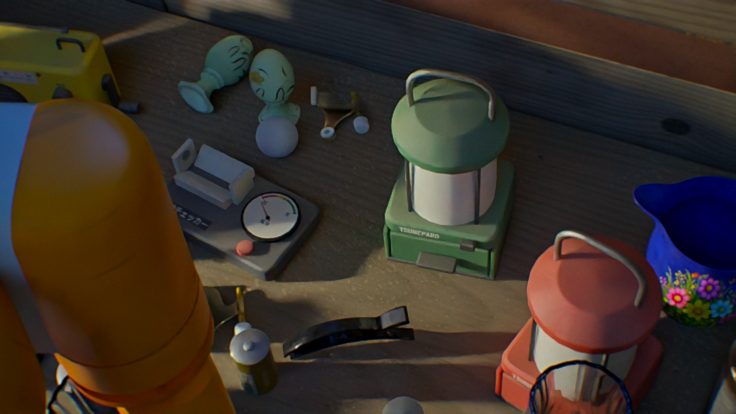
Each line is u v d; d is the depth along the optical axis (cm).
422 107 90.5
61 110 43.4
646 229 103.5
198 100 114.8
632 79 103.8
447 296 100.4
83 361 48.2
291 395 95.4
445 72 86.8
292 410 94.6
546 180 107.5
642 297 77.4
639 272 75.8
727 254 98.3
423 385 95.3
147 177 42.5
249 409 94.9
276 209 104.0
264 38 122.4
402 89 115.7
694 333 96.7
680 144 108.1
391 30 112.6
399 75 117.7
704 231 98.1
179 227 47.2
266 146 108.4
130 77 118.9
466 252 98.2
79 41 107.6
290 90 109.1
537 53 106.4
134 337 46.9
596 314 78.2
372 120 113.4
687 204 94.7
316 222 104.8
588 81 106.5
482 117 89.5
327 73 117.6
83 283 42.8
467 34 108.4
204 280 103.0
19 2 127.0
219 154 107.5
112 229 41.4
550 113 112.5
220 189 106.0
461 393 94.6
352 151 111.1
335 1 112.6
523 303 99.5
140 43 121.9
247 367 91.2
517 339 90.0
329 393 95.3
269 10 118.2
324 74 117.6
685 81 101.3
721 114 102.6
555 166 108.5
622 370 84.7
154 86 118.0
